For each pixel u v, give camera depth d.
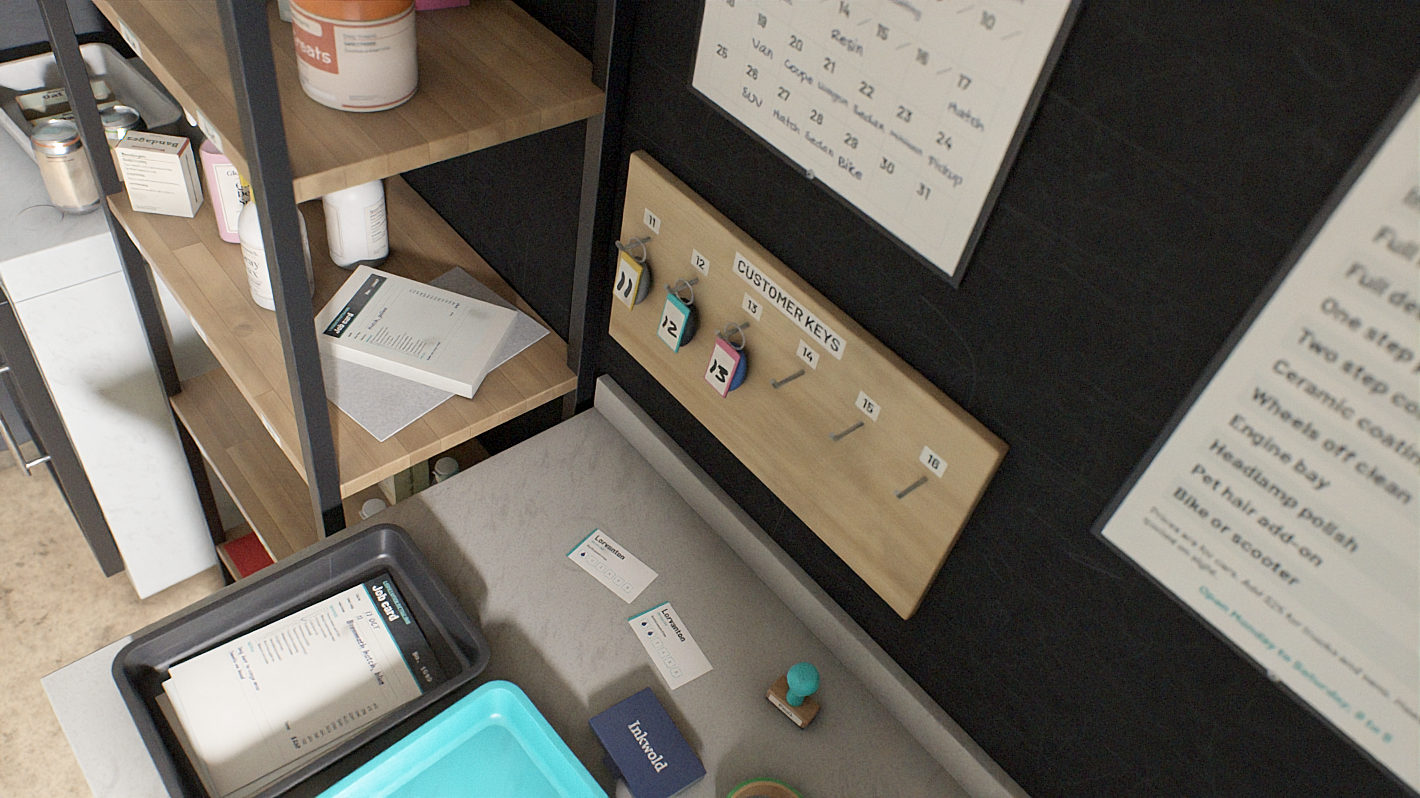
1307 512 0.608
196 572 1.963
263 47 0.700
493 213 1.280
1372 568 0.591
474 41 0.979
